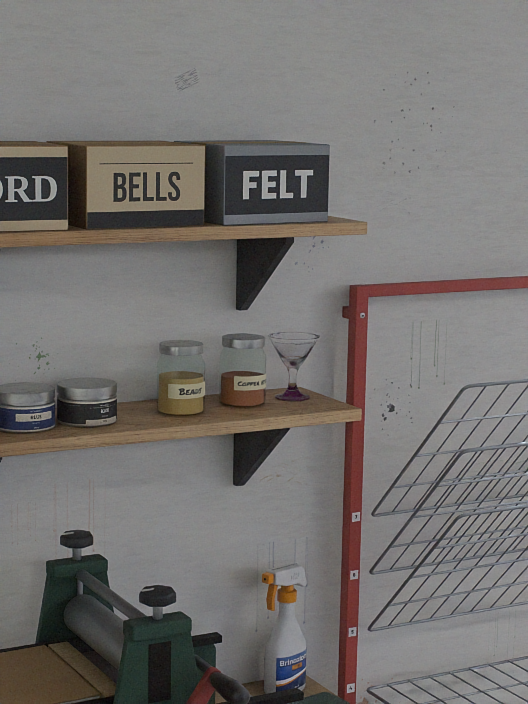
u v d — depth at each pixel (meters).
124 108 2.447
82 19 2.391
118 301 2.496
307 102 2.601
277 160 2.379
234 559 2.679
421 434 2.825
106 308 2.488
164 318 2.540
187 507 2.618
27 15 2.348
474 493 2.905
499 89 2.783
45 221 2.213
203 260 2.557
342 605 2.758
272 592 2.627
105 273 2.478
